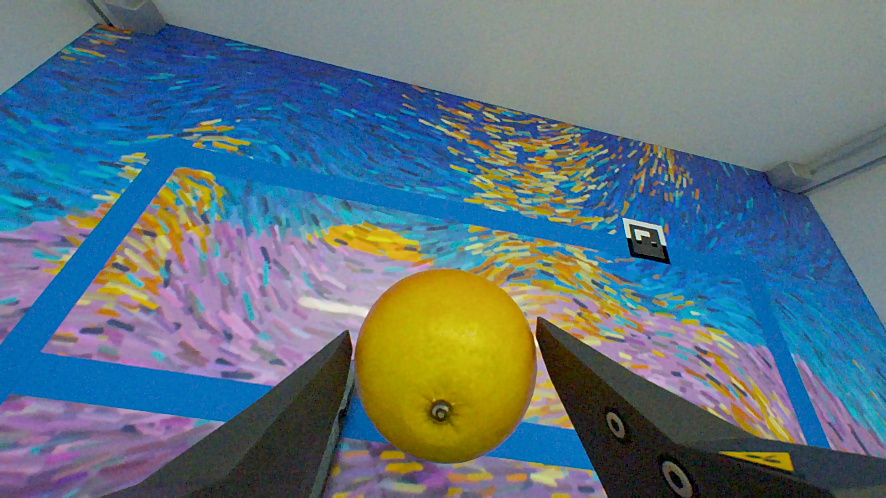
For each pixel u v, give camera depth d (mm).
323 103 419
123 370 242
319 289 300
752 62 376
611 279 369
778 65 375
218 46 434
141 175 321
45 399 226
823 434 325
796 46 354
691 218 446
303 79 434
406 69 450
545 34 380
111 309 260
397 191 372
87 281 266
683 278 391
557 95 454
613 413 68
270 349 268
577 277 362
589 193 432
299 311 287
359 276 314
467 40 399
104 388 235
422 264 333
